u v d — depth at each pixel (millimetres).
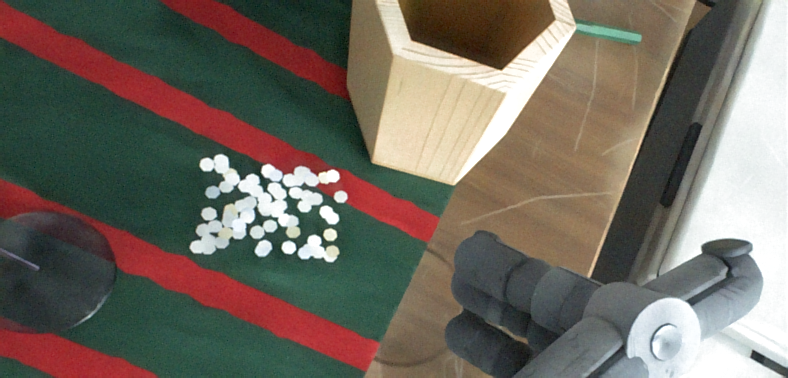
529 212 325
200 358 262
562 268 170
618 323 128
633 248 401
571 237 330
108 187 263
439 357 295
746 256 139
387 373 286
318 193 290
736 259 139
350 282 287
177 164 274
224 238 272
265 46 296
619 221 459
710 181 358
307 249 282
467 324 203
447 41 303
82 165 262
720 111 380
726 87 400
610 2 367
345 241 290
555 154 336
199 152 278
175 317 262
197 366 261
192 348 262
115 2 278
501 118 258
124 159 267
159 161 272
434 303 300
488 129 250
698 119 418
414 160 289
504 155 326
